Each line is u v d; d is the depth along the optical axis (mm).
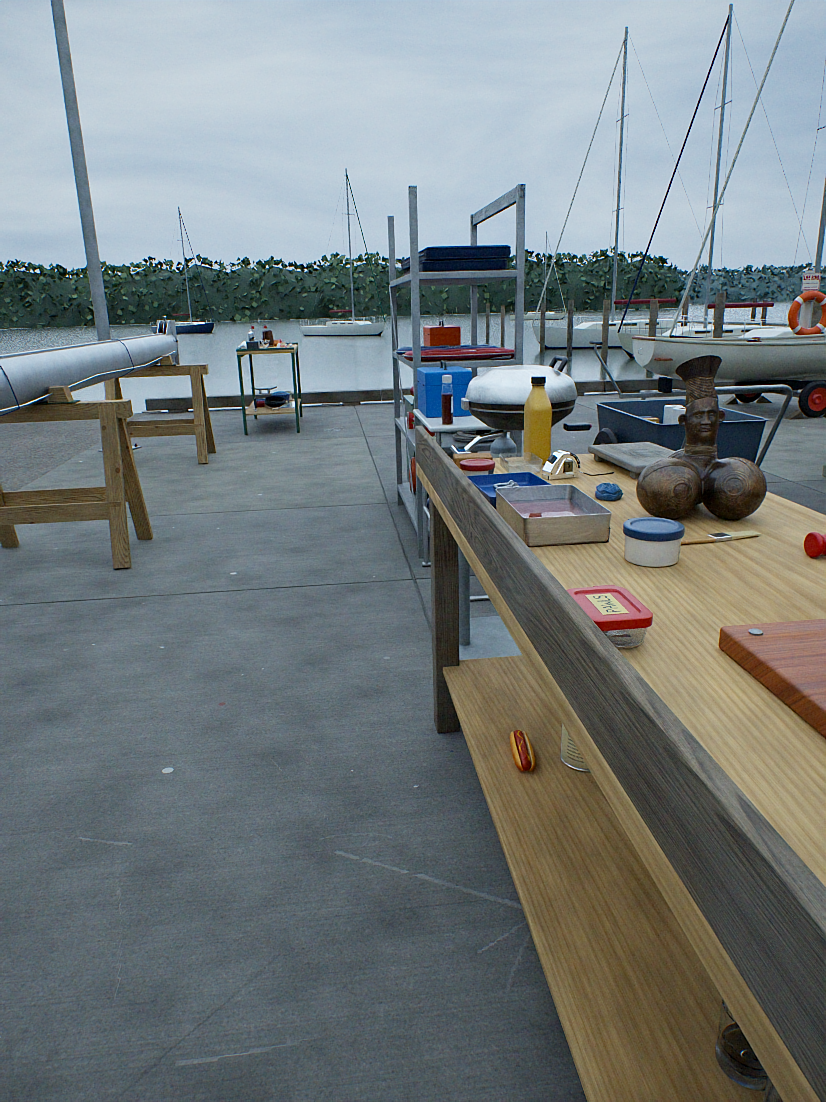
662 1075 1025
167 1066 1290
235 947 1532
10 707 2510
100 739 2305
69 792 2051
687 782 539
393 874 1720
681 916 562
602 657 701
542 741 1825
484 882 1688
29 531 4598
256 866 1757
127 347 5415
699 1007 1123
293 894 1669
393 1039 1328
